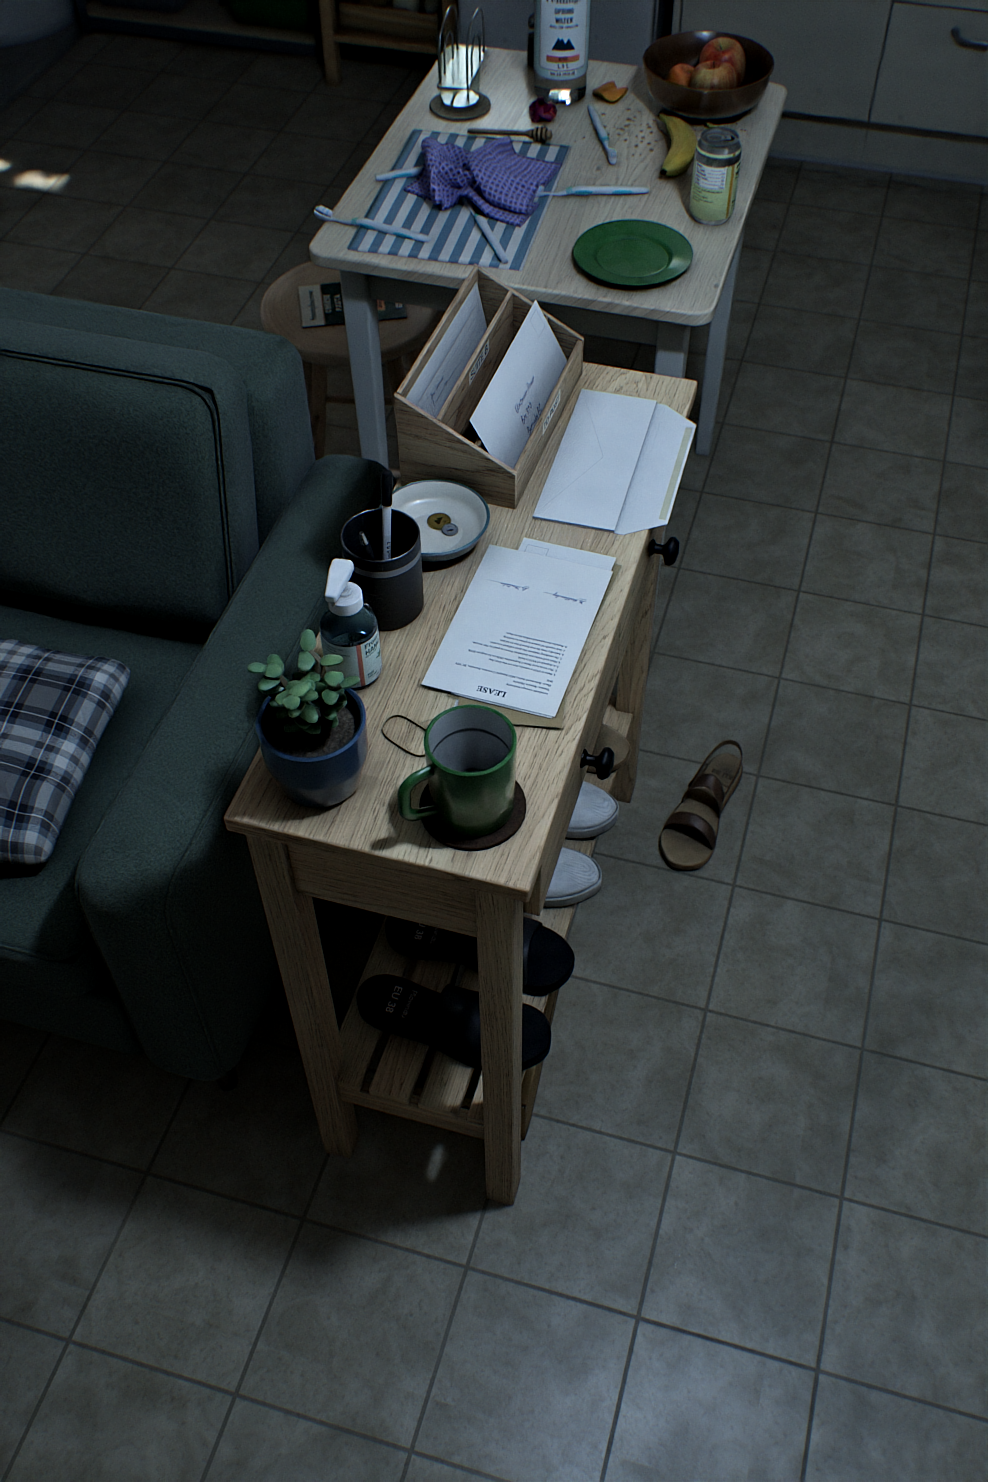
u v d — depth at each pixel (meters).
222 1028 1.746
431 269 1.996
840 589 2.626
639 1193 1.889
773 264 3.330
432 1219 1.869
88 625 1.983
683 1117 1.958
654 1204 1.879
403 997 1.801
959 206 3.489
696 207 2.048
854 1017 2.055
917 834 2.264
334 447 2.906
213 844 1.575
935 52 3.296
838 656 2.517
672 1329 1.776
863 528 2.734
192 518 1.800
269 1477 1.671
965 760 2.361
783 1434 1.697
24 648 1.836
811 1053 2.019
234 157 3.675
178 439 1.727
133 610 1.922
